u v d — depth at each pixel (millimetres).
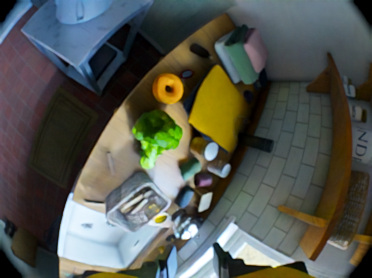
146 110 365
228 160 665
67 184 834
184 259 452
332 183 176
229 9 438
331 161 248
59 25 138
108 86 968
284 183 400
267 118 638
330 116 324
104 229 546
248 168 571
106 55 701
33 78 441
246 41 379
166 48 1075
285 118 546
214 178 624
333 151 247
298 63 462
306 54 369
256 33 372
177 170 475
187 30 751
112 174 322
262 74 643
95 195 306
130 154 361
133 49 1003
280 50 488
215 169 526
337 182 142
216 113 456
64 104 739
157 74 359
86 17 183
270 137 568
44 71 512
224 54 453
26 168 492
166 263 56
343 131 165
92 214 499
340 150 175
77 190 267
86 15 175
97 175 306
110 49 703
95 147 295
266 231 332
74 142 859
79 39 214
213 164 542
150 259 493
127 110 332
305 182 327
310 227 190
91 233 489
